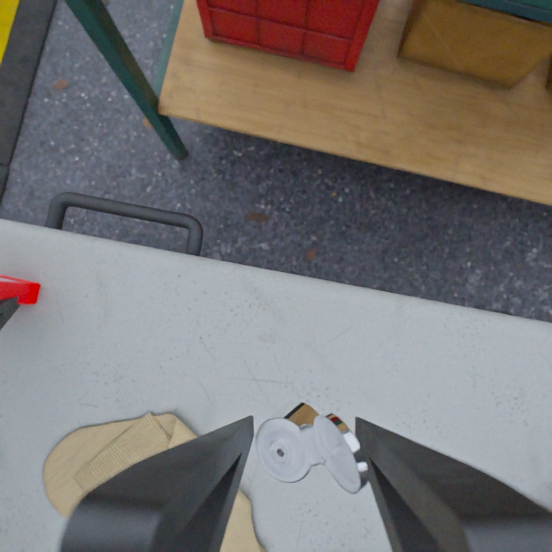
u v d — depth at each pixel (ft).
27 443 0.847
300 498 0.859
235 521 0.829
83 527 0.193
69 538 0.191
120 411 0.858
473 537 0.176
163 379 0.866
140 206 0.951
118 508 0.200
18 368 0.857
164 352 0.870
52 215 0.937
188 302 0.878
